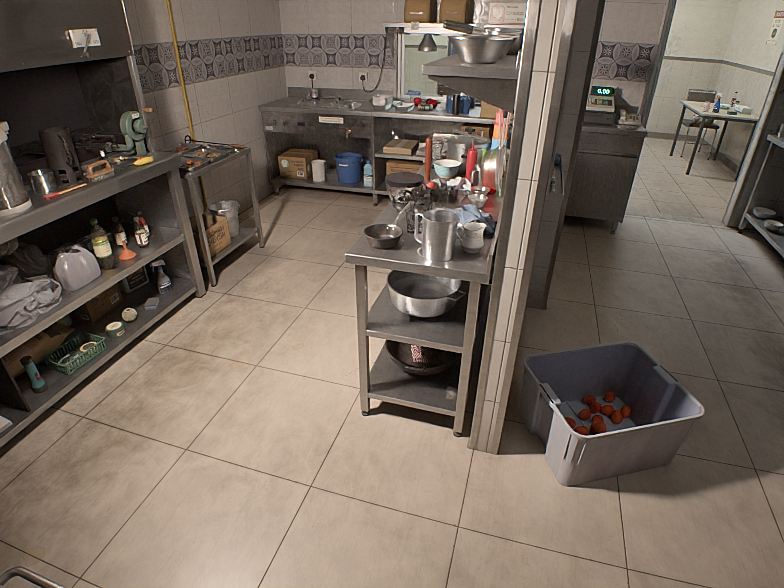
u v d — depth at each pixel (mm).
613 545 1623
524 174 1367
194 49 3421
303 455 1975
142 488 1816
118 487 1816
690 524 1684
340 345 2640
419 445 2026
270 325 2805
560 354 2088
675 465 1920
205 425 2113
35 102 2334
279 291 3149
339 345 2640
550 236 2718
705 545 1610
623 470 1863
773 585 1474
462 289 2199
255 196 3507
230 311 2934
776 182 3902
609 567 1554
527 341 2679
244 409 2204
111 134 2637
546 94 1242
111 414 2159
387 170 4449
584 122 3746
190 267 2948
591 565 1562
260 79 4319
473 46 1347
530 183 1375
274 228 4077
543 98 1249
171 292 2938
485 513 1742
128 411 2178
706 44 6582
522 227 1450
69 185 2117
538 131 1296
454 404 2035
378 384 2144
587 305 3016
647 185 5240
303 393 2303
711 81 6794
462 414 1989
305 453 1984
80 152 2342
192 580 1512
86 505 1741
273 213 4386
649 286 3235
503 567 1563
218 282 3252
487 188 2261
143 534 1648
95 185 2122
